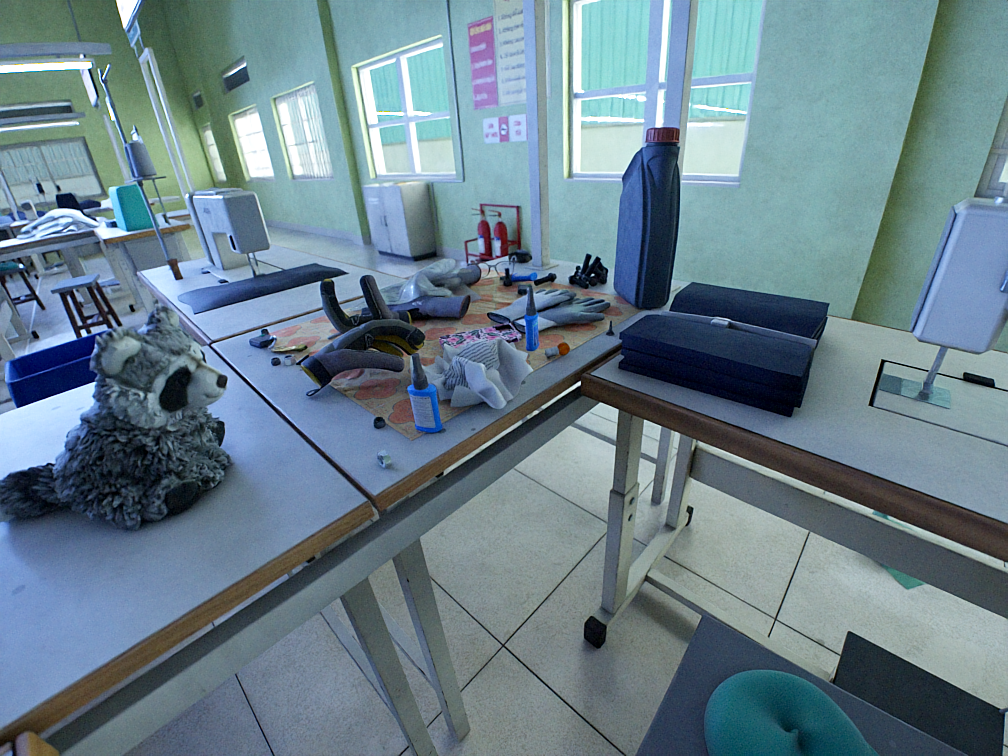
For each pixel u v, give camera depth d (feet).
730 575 3.868
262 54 19.618
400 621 3.608
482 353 2.071
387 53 13.817
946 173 6.340
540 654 3.329
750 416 1.861
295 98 19.386
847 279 7.544
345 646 2.850
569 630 3.492
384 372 2.369
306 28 16.363
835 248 7.487
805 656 3.195
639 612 3.603
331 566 1.489
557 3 9.430
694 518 4.490
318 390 2.157
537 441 2.236
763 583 3.775
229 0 19.912
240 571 1.248
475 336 2.674
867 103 6.393
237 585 1.212
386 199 15.024
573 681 3.141
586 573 3.967
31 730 0.886
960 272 1.598
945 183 6.395
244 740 2.816
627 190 2.958
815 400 1.951
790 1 6.763
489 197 13.279
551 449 5.623
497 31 10.745
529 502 4.801
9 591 1.171
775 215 8.268
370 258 16.469
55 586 1.193
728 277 9.367
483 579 3.952
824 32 6.645
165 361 1.311
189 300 3.824
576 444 5.694
